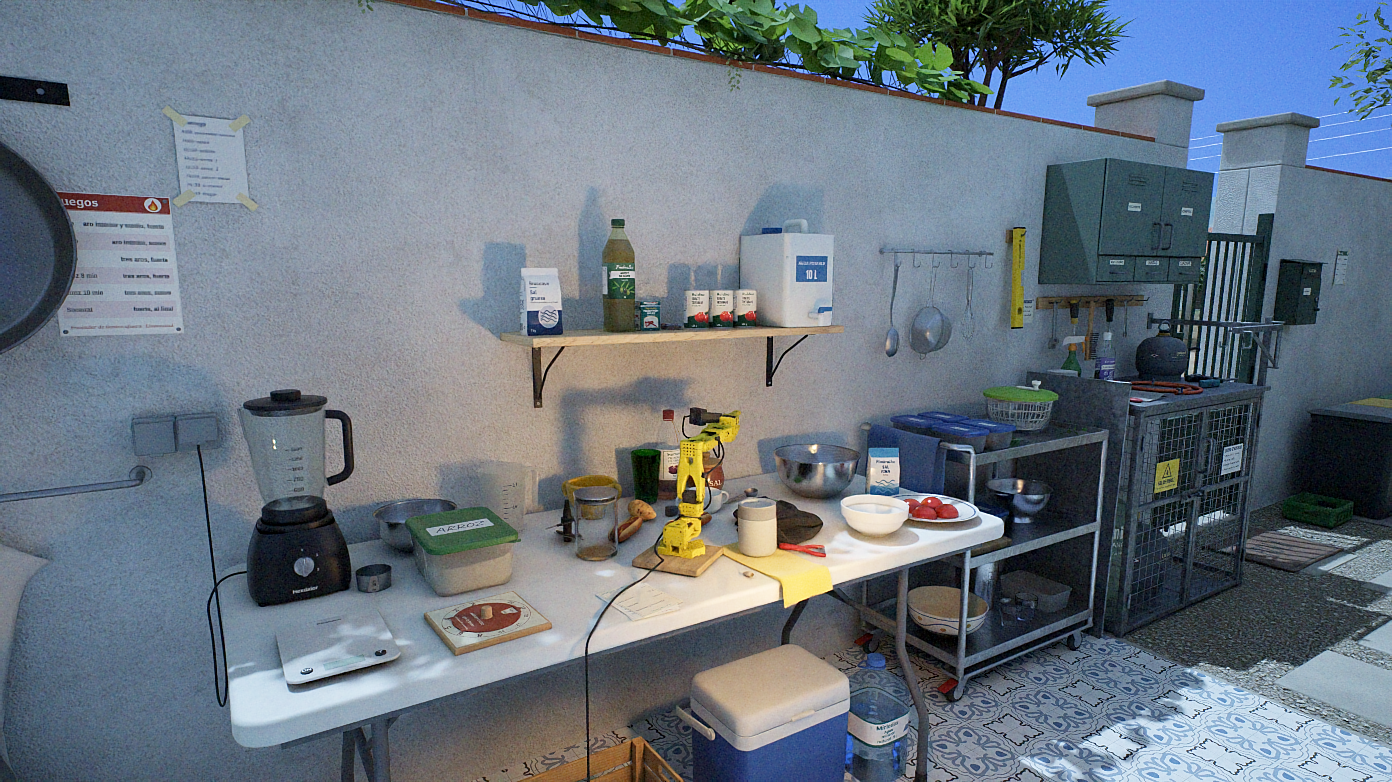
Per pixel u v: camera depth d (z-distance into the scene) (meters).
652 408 2.292
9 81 1.443
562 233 2.065
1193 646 2.953
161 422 1.598
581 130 2.055
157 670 1.699
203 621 1.734
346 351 1.816
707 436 1.853
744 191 2.366
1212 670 2.775
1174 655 2.881
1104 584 2.968
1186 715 2.481
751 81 2.326
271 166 1.685
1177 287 3.861
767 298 2.274
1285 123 4.238
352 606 1.511
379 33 1.764
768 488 2.360
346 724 1.231
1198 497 3.196
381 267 1.832
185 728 1.744
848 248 2.630
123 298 1.576
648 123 2.159
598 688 2.323
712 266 2.340
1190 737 2.364
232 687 1.221
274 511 1.534
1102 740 2.342
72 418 1.561
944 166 2.831
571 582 1.629
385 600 1.538
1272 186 4.307
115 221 1.553
